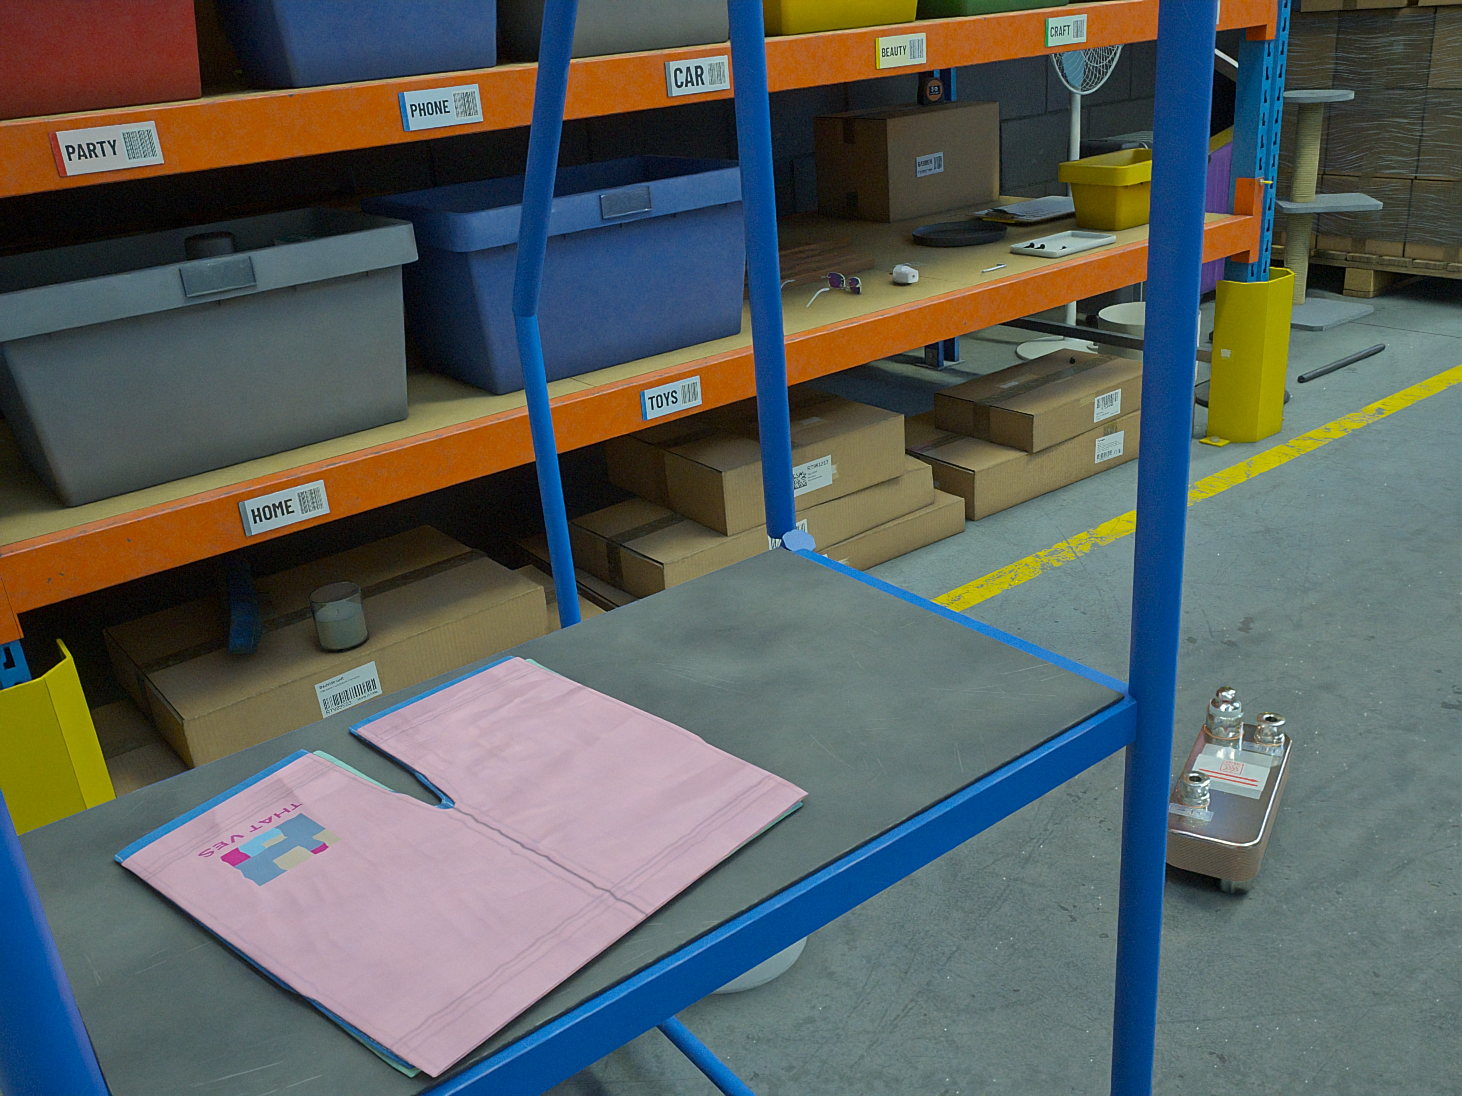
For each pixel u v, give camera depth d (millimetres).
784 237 3262
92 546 1658
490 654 2181
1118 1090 800
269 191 2909
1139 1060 784
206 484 1793
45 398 1673
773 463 908
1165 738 698
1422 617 2293
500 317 2043
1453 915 1587
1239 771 1760
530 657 791
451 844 606
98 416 1722
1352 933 1572
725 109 3590
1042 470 2949
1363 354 3749
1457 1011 1444
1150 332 619
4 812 352
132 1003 532
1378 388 3498
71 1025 374
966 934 1625
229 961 551
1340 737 1965
